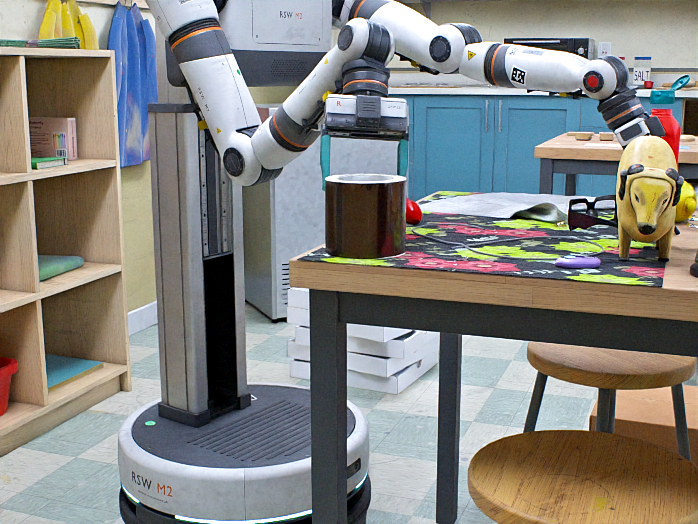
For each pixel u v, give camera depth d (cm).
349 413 196.8
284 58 167.7
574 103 472.6
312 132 139.7
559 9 521.1
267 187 354.8
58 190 280.8
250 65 161.2
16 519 203.4
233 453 175.7
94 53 257.7
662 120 161.6
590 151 297.3
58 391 260.4
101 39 319.6
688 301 103.2
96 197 276.3
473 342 338.8
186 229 181.3
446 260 118.6
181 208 181.1
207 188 185.4
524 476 119.7
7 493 216.2
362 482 186.5
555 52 154.4
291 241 360.4
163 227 185.2
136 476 175.1
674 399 172.3
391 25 173.7
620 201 116.5
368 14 176.8
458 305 115.9
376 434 252.6
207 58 148.0
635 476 119.3
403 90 501.1
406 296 115.2
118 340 283.7
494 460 124.7
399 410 270.6
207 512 168.2
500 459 125.1
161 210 184.7
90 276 263.6
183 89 177.3
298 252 362.5
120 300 280.5
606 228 142.9
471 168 499.2
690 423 197.3
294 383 294.5
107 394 280.5
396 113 125.9
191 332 185.5
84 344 288.7
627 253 117.5
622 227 116.7
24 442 245.3
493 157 493.9
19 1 278.9
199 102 150.5
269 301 364.4
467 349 330.2
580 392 285.1
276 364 313.7
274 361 317.0
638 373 160.6
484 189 498.1
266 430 187.1
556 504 111.8
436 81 550.9
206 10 149.1
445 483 197.0
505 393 284.6
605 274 110.2
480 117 492.1
